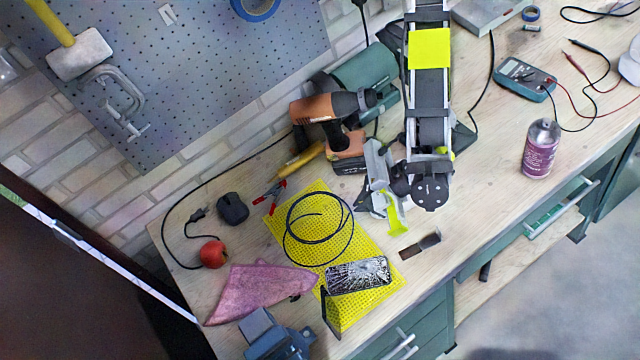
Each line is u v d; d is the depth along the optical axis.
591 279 1.840
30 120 0.995
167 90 1.109
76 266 1.144
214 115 1.235
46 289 0.923
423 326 1.322
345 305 1.106
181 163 1.309
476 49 1.417
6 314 0.743
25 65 0.921
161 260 1.509
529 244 1.760
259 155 1.388
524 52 1.373
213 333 1.142
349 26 1.341
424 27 0.877
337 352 1.059
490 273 1.737
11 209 1.034
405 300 1.085
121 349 1.043
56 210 1.166
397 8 1.405
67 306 0.953
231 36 1.116
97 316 1.051
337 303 1.113
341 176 1.291
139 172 1.212
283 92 1.355
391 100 1.350
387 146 0.849
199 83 1.147
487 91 1.331
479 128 1.276
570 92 1.272
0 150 0.998
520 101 1.291
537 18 1.420
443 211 1.176
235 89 1.221
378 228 1.190
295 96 1.395
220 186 1.361
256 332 1.031
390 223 0.889
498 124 1.269
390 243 1.163
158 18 0.990
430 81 0.847
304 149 1.326
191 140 1.243
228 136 1.345
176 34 1.035
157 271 1.536
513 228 1.222
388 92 1.345
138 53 1.013
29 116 0.989
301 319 1.114
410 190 0.820
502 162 1.210
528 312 1.828
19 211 1.065
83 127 1.073
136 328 1.216
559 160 1.179
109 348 0.992
